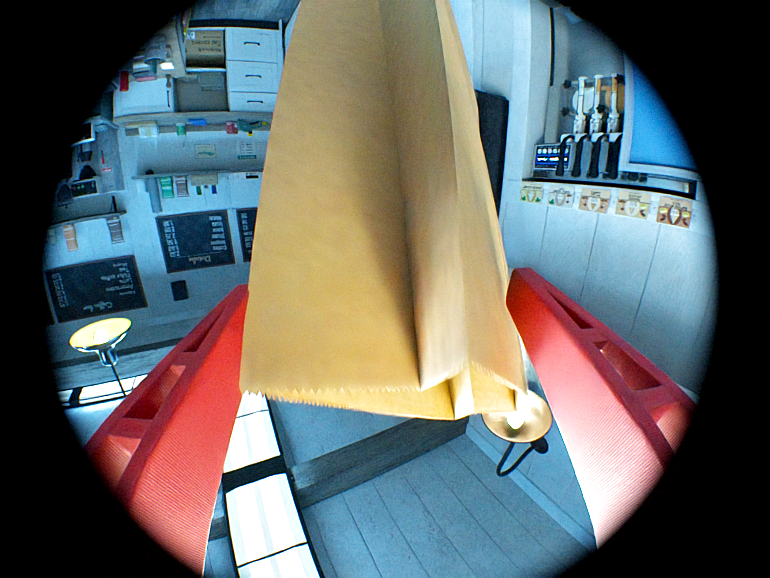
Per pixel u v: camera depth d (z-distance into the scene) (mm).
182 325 3137
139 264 2893
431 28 85
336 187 98
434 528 1263
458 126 64
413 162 99
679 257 739
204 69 2330
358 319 81
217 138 2891
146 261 2920
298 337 69
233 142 2975
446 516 1316
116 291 2842
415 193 94
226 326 55
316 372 68
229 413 53
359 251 91
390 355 84
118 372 2262
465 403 184
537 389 1205
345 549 1176
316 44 136
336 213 93
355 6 169
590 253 996
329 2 168
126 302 2922
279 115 98
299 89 112
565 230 1063
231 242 3273
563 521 1197
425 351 77
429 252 73
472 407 170
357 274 87
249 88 2535
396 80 131
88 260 2629
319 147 102
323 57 132
